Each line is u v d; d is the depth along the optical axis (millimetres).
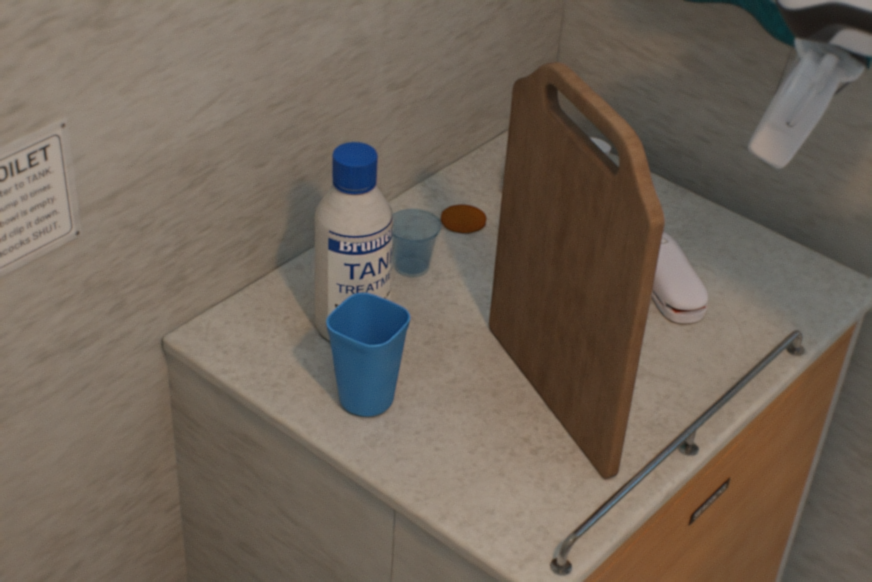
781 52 1498
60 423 1321
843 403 1663
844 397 1658
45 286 1224
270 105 1342
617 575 1285
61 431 1327
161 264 1327
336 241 1293
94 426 1361
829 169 1526
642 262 1098
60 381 1294
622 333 1155
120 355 1342
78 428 1344
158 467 1470
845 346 1525
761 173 1588
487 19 1556
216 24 1237
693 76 1588
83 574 1456
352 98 1435
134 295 1318
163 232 1309
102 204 1231
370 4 1388
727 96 1570
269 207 1413
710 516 1428
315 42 1350
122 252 1279
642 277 1106
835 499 1741
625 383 1177
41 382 1275
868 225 1526
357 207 1282
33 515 1352
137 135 1225
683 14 1559
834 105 1485
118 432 1393
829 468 1724
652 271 1106
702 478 1348
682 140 1641
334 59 1384
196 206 1327
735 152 1598
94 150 1194
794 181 1563
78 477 1377
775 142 1173
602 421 1226
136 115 1213
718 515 1449
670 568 1404
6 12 1061
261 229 1419
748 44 1521
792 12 1023
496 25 1575
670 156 1664
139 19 1166
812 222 1573
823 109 1148
